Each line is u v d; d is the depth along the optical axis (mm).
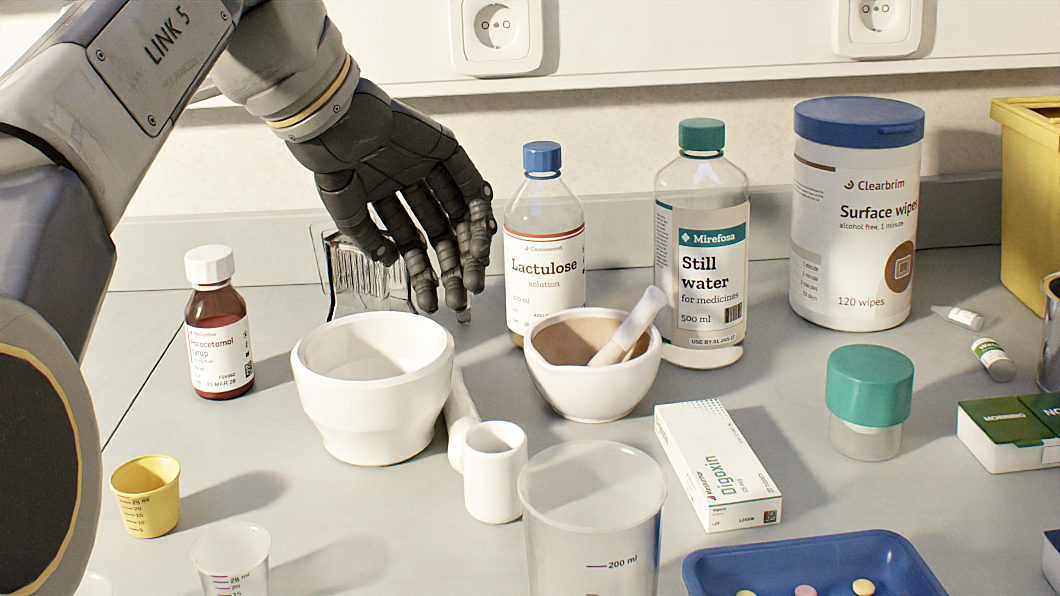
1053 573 466
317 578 518
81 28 339
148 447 653
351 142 522
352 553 538
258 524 567
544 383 655
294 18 480
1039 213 755
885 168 735
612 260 927
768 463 602
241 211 934
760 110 920
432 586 508
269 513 577
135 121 340
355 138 521
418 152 560
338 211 571
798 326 789
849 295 761
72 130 303
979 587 475
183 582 516
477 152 924
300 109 500
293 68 485
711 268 701
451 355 630
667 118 920
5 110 292
